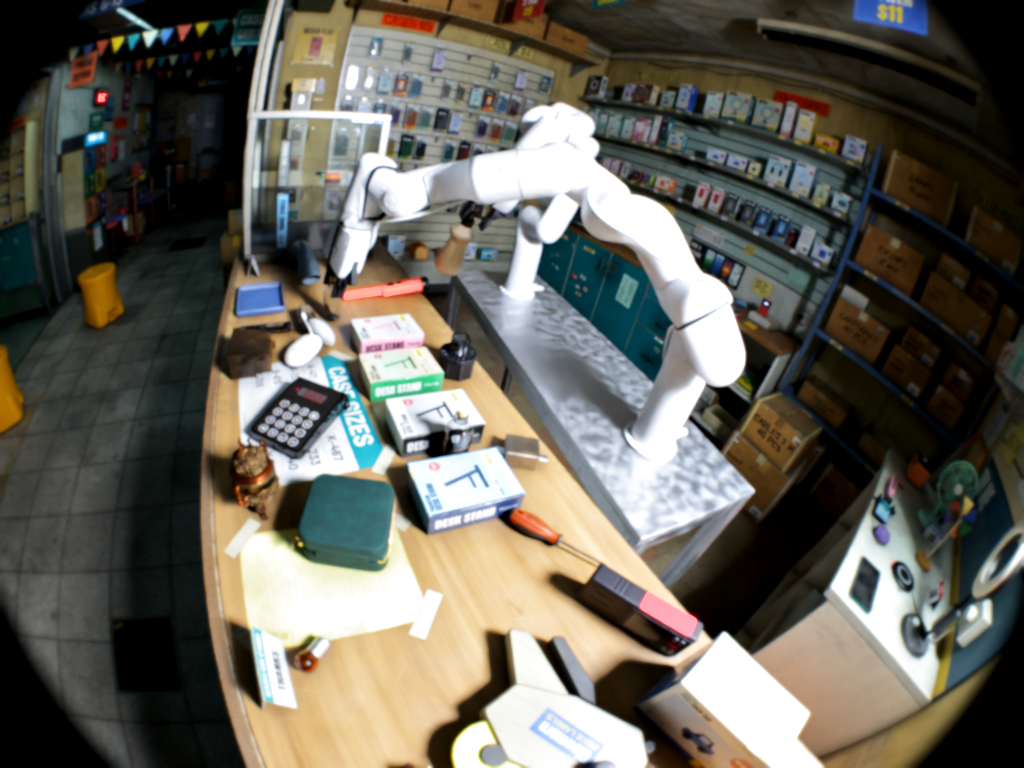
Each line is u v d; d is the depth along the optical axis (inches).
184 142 232.40
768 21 45.97
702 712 9.50
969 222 35.00
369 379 24.98
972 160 34.16
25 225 48.57
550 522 20.62
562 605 16.47
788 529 71.60
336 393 23.31
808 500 73.89
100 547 33.58
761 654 25.79
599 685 13.20
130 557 35.55
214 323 89.76
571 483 23.42
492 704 11.05
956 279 41.07
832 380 79.60
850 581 21.41
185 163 238.04
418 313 37.59
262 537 15.40
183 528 43.89
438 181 27.23
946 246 45.70
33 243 54.04
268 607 12.75
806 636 22.22
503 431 26.14
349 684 11.25
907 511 29.94
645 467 30.70
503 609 15.80
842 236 70.97
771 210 79.35
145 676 23.55
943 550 24.32
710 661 11.01
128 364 66.70
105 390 57.74
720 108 83.75
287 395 22.21
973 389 45.38
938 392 47.83
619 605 15.24
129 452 49.54
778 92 74.02
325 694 10.57
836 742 16.15
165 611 32.50
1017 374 16.62
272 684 9.32
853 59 44.37
